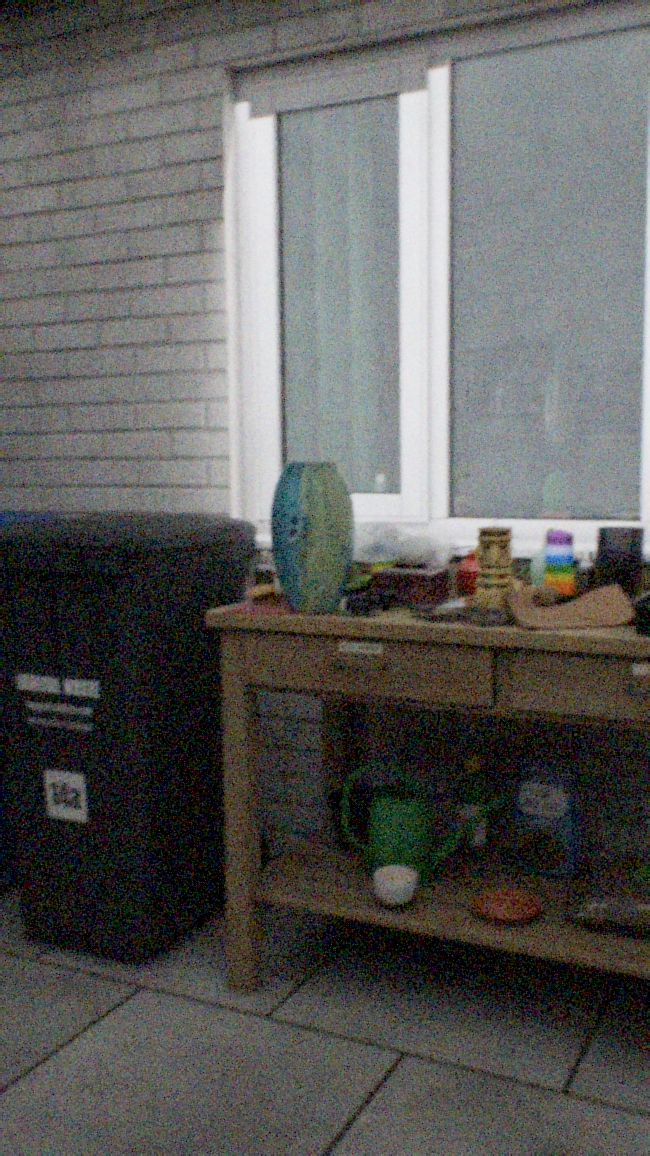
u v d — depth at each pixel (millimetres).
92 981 2407
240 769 2292
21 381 3140
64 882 2519
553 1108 1925
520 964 2461
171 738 2469
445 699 2062
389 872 2283
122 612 2323
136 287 2931
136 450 2983
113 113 2902
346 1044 2139
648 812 2464
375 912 2217
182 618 2464
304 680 2194
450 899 2277
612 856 2513
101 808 2434
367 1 2561
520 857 2423
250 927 2330
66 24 2935
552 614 2129
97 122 2926
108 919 2476
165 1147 1830
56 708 2447
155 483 2967
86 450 3057
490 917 2153
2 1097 1977
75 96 2949
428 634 2048
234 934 2344
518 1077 2020
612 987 2357
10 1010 2286
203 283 2838
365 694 2137
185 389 2893
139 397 2961
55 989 2373
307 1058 2092
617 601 2175
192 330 2862
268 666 2228
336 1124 1886
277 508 2167
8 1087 2012
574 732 2522
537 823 2392
